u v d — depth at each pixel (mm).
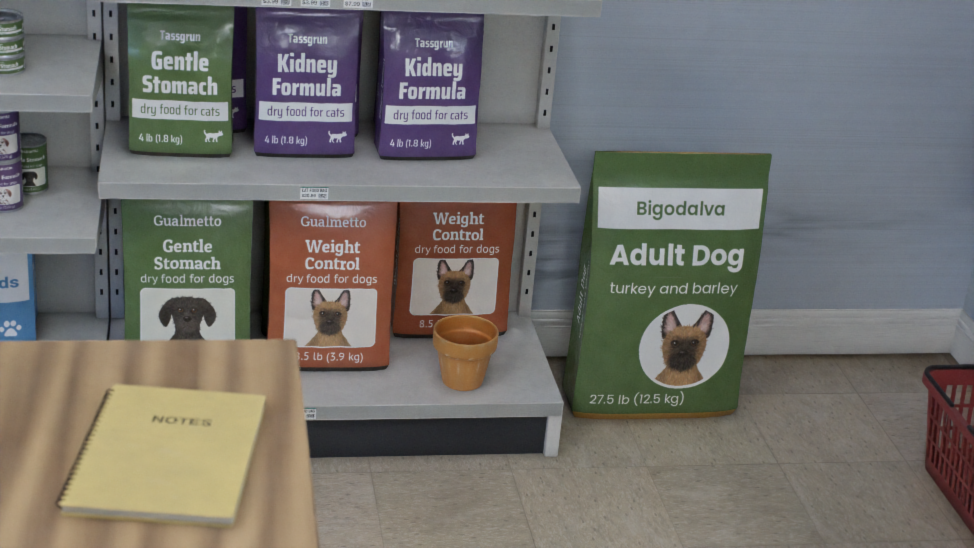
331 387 3481
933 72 3815
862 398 3919
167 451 1478
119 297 3661
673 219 3550
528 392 3531
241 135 3456
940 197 3971
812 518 3430
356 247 3425
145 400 1555
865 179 3914
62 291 3664
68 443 1498
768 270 3984
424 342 3698
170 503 1405
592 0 3166
